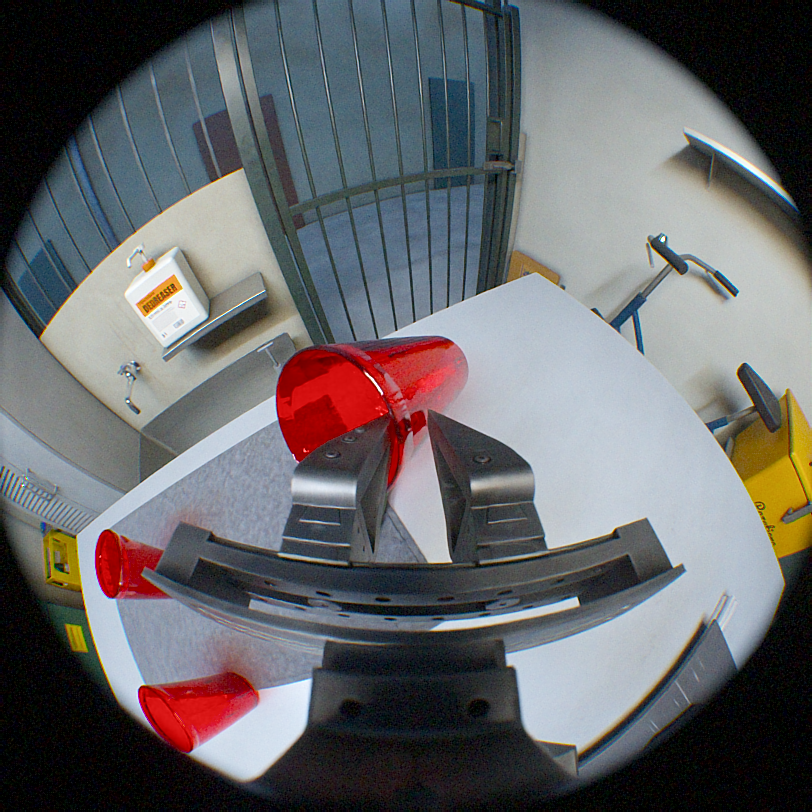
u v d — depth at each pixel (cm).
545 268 122.6
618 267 87.1
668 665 11.4
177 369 78.6
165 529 29.1
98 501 46.4
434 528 30.3
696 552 20.7
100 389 55.9
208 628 20.9
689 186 36.6
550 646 19.8
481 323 49.0
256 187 52.2
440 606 6.5
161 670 13.3
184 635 19.2
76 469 35.3
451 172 80.2
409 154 305.7
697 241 46.9
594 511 28.8
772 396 27.9
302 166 249.8
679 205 45.4
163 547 27.2
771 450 25.5
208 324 63.1
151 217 171.2
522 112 70.3
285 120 185.4
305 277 84.8
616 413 36.4
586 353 43.6
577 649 18.6
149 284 44.2
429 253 107.8
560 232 103.8
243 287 71.4
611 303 100.6
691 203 40.3
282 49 21.1
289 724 13.6
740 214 23.8
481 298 53.3
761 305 31.3
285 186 257.1
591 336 46.0
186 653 17.3
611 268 90.7
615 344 44.6
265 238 69.7
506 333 47.2
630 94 27.5
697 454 29.5
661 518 25.8
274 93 146.1
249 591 6.4
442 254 229.4
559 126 63.4
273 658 19.9
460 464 8.0
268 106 156.2
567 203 89.9
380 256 234.8
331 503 7.0
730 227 30.6
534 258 128.4
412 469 34.8
